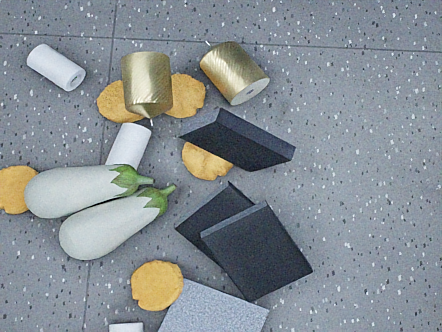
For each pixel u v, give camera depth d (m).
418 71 0.997
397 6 1.023
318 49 1.004
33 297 0.908
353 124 0.975
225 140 0.864
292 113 0.978
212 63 0.933
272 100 0.983
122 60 0.919
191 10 1.017
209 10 1.017
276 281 0.871
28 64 0.963
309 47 1.004
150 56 0.904
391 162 0.961
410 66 0.999
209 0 1.022
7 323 0.899
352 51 1.003
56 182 0.864
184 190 0.947
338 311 0.908
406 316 0.908
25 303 0.906
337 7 1.021
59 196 0.862
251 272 0.865
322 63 0.998
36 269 0.917
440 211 0.944
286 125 0.973
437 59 1.002
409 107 0.982
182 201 0.943
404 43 1.008
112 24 1.010
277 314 0.906
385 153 0.964
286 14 1.017
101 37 1.004
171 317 0.880
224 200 0.854
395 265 0.925
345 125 0.974
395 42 1.008
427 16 1.019
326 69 0.996
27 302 0.906
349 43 1.007
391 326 0.904
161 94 0.899
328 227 0.937
